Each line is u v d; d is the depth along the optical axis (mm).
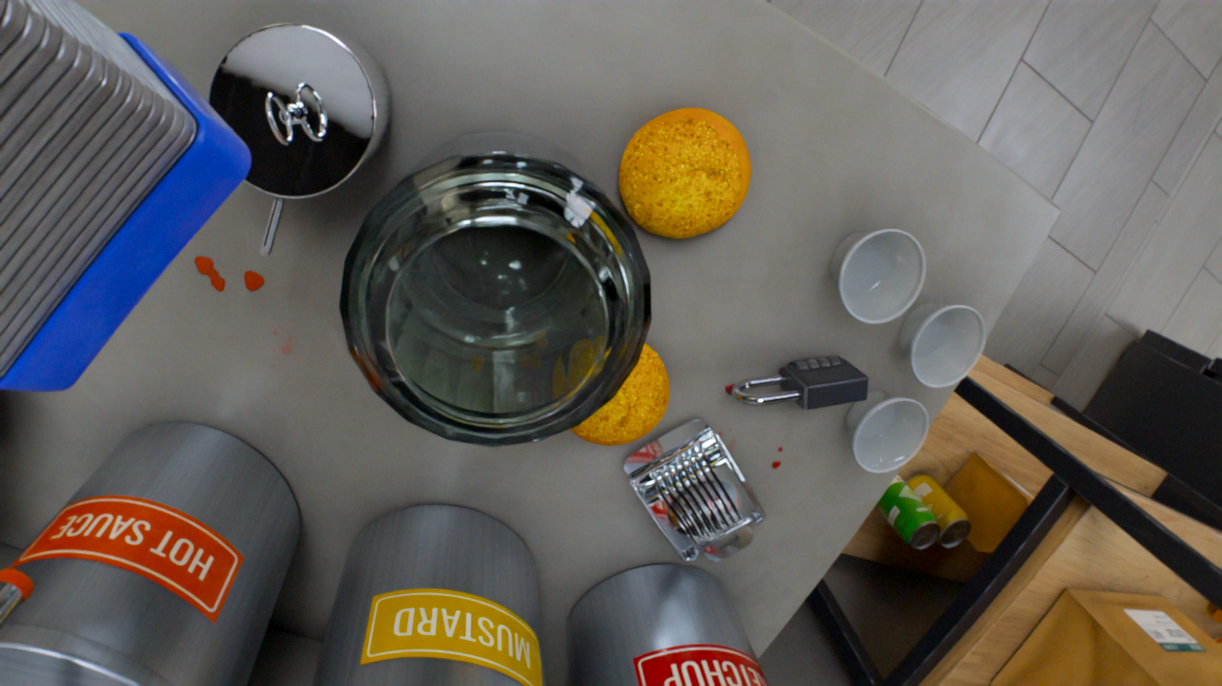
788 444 456
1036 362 1651
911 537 812
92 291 62
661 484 443
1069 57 1293
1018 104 1325
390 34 307
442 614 336
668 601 443
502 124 336
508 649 339
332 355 374
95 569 251
